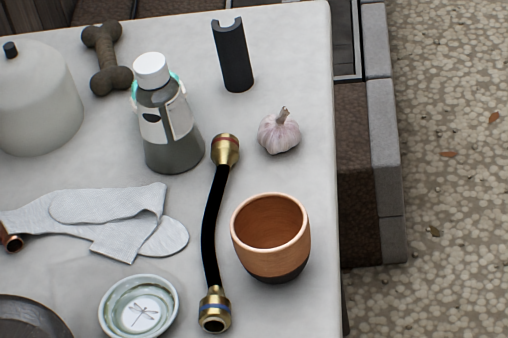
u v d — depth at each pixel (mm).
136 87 1345
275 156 1326
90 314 1180
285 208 1183
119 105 1421
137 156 1349
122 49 1505
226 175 1285
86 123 1403
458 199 2230
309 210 1260
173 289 1166
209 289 1158
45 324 1149
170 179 1316
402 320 2031
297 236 1123
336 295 1175
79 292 1203
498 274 2085
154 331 1143
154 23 1540
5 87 1297
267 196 1170
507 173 2268
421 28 2628
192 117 1302
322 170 1303
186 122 1284
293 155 1325
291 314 1158
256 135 1355
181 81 1379
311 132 1350
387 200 1975
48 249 1253
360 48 2166
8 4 1914
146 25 1538
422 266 2117
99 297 1196
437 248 2145
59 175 1339
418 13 2670
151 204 1259
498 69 2499
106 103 1427
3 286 1219
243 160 1327
